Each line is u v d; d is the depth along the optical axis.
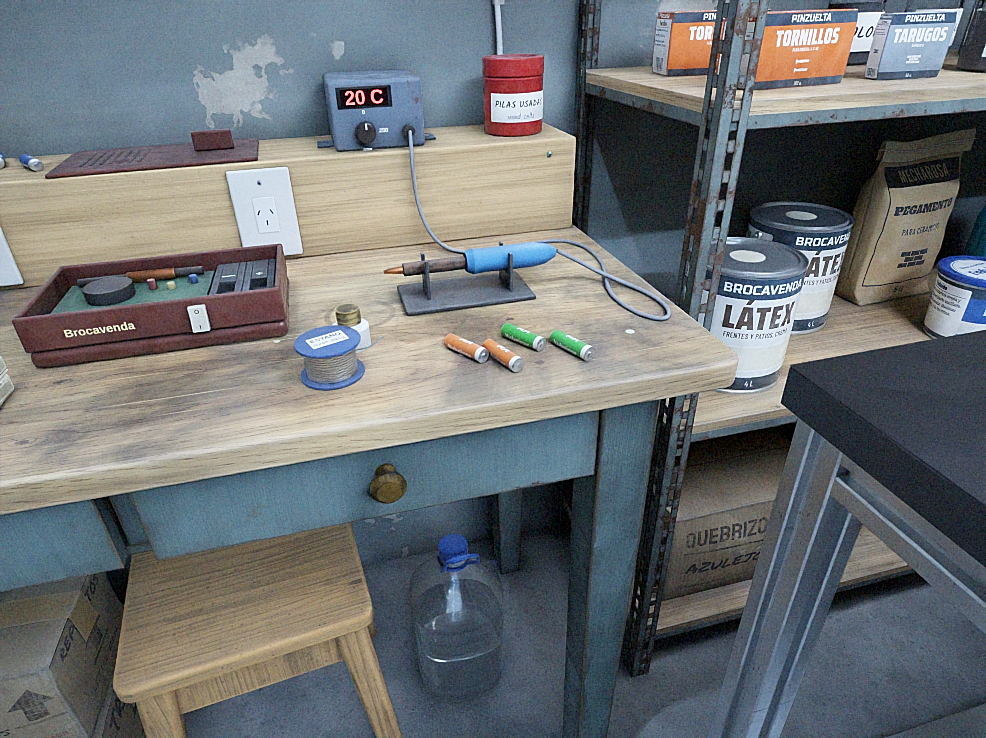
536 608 1.280
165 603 0.802
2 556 0.538
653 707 1.096
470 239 0.902
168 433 0.508
